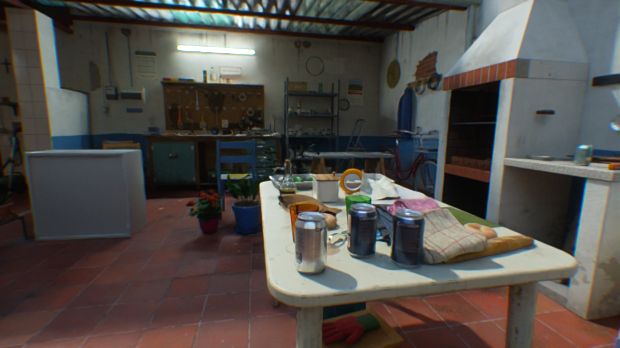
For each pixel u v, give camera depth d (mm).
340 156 3122
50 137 3585
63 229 2470
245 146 2980
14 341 1303
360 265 603
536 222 2097
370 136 5425
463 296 1694
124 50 4416
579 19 2038
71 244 2372
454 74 2433
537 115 1956
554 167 1618
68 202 2442
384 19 3855
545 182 2057
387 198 1162
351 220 629
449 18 3385
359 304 1265
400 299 1659
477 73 2181
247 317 1487
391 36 4812
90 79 4386
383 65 5130
